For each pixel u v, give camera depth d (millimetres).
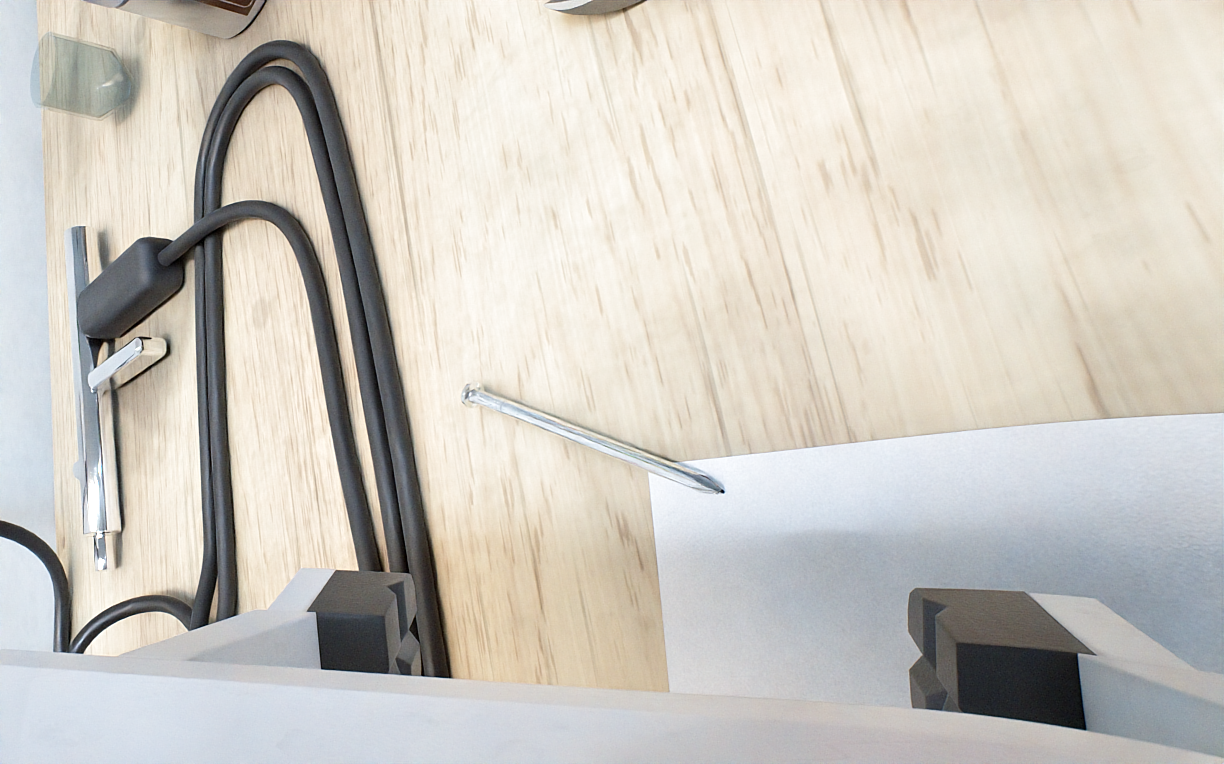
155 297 401
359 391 299
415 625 265
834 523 180
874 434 176
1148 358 148
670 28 219
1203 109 147
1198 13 149
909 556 169
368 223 303
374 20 309
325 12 332
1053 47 160
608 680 217
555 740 72
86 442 430
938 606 108
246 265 361
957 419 165
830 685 178
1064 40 159
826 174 187
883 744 67
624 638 215
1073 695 97
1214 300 144
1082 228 154
